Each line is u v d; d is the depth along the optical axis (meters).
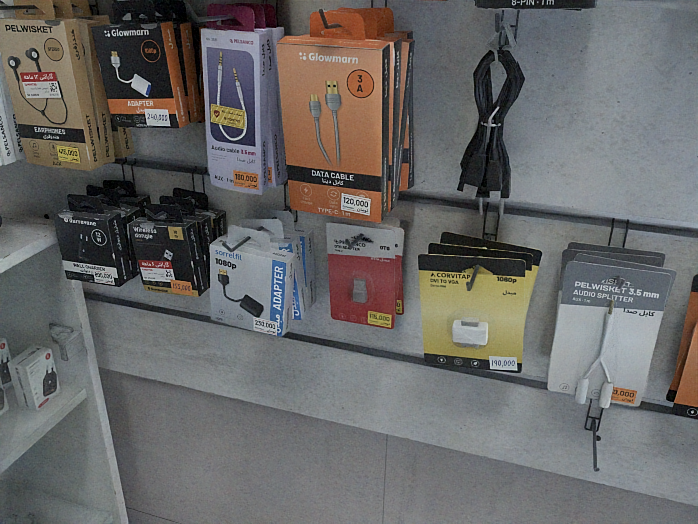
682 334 0.590
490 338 0.613
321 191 0.557
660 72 0.547
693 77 0.541
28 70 0.636
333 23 0.492
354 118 0.512
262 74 0.569
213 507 1.034
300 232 0.670
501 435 0.758
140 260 0.709
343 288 0.678
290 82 0.513
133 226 0.692
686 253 0.603
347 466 0.901
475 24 0.577
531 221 0.638
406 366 0.760
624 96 0.564
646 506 0.772
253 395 0.859
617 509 0.787
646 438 0.699
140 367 0.905
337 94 0.506
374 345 0.761
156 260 0.701
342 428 0.874
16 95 0.653
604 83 0.564
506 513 0.846
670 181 0.581
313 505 0.957
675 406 0.591
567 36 0.558
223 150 0.606
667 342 0.646
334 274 0.673
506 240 0.654
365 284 0.661
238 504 1.011
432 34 0.593
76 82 0.629
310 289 0.696
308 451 0.913
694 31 0.527
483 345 0.620
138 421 1.003
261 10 0.569
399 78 0.539
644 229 0.611
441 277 0.594
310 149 0.539
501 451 0.768
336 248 0.657
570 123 0.587
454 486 0.854
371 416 0.809
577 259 0.584
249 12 0.552
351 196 0.549
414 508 0.894
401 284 0.691
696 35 0.528
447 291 0.600
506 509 0.843
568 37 0.558
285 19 0.630
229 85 0.576
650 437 0.697
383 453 0.870
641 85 0.556
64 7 0.636
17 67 0.638
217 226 0.723
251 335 0.815
